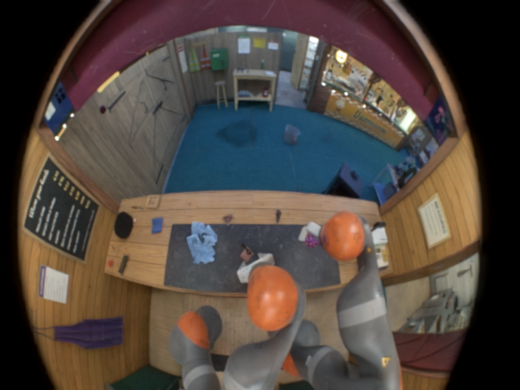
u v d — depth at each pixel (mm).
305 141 2828
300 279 882
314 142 2845
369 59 217
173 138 2396
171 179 2358
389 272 872
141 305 1374
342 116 3321
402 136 2866
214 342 784
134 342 1089
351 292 230
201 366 344
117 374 659
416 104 214
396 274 837
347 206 1106
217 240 968
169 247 937
